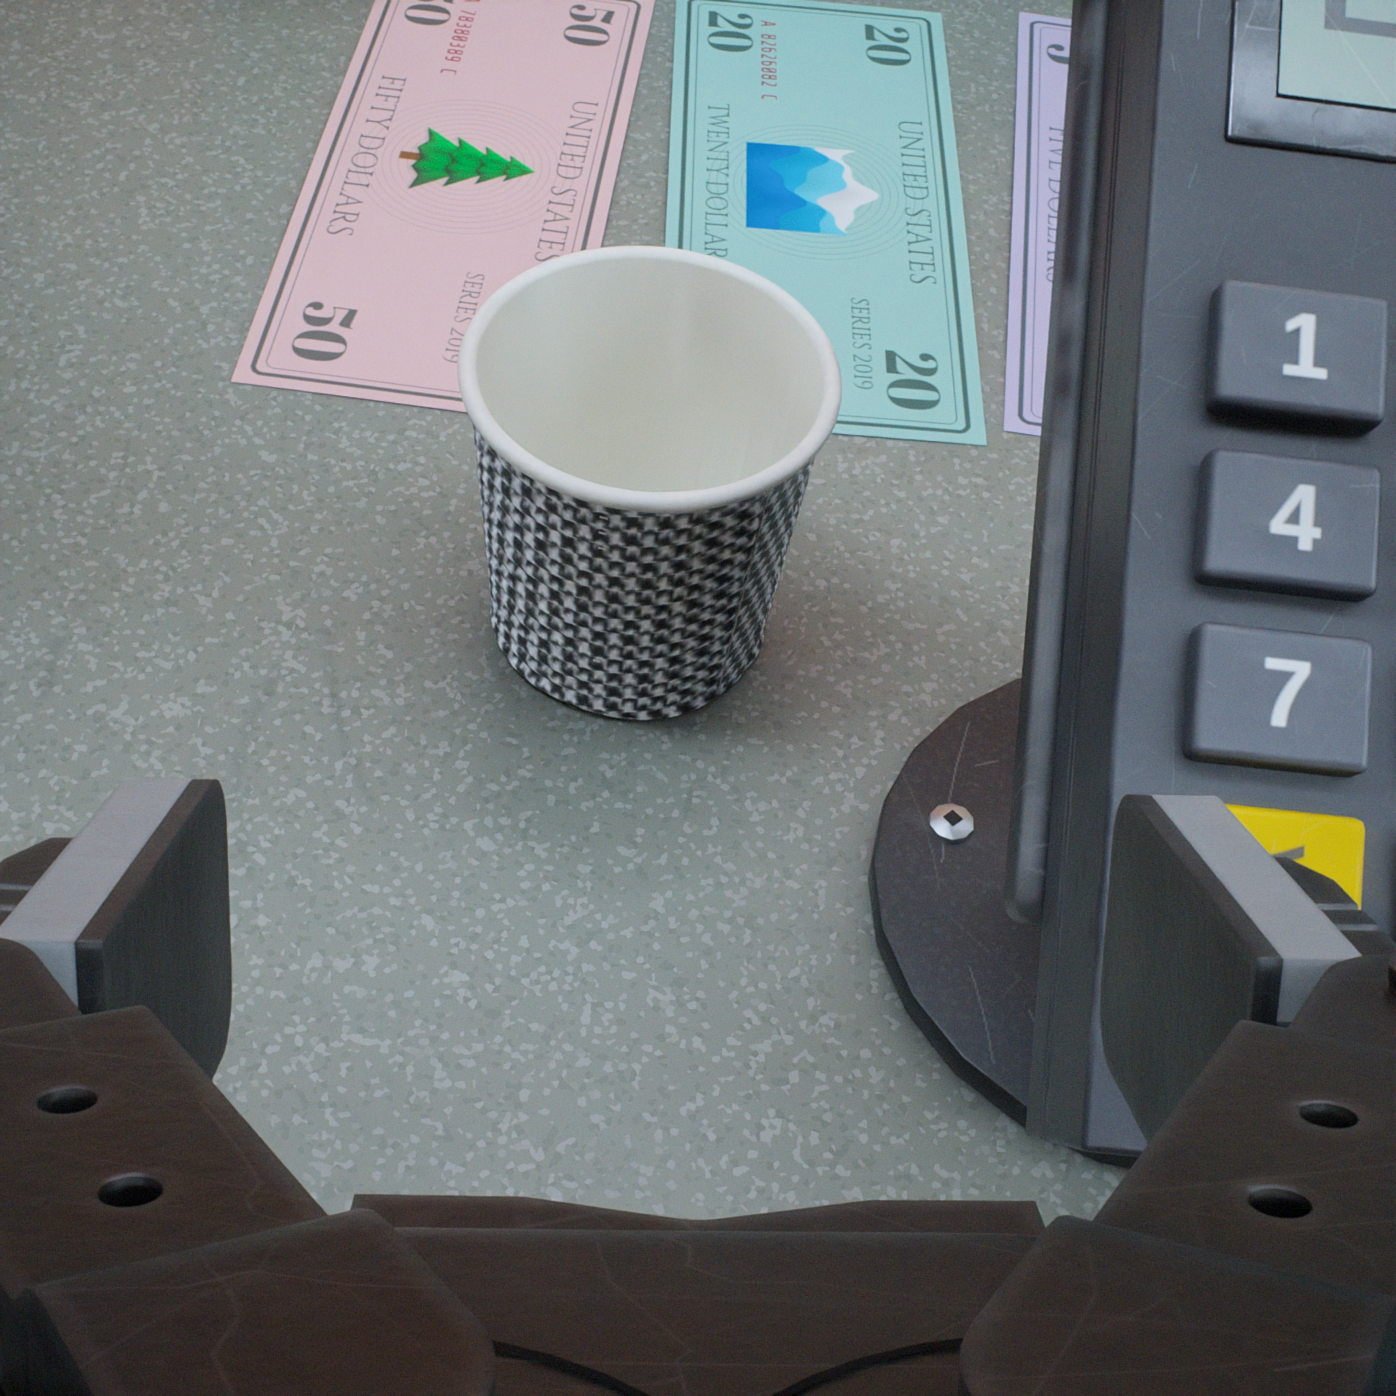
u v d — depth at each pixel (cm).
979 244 46.0
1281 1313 6.8
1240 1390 6.3
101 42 48.0
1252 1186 8.2
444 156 46.1
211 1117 8.5
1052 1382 6.4
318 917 33.5
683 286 35.6
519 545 33.9
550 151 46.6
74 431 39.9
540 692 36.8
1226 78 23.0
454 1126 31.4
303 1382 6.3
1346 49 23.0
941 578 39.4
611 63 49.0
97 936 12.1
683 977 33.4
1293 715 21.4
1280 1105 8.9
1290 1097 9.0
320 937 33.2
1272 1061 9.4
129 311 42.2
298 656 36.9
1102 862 21.6
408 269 43.6
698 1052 32.5
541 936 33.6
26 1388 7.0
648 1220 9.2
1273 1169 8.3
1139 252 22.9
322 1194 30.5
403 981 32.9
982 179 47.5
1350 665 21.6
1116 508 22.7
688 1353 8.0
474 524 39.3
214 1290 6.8
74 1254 7.4
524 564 34.2
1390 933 21.5
